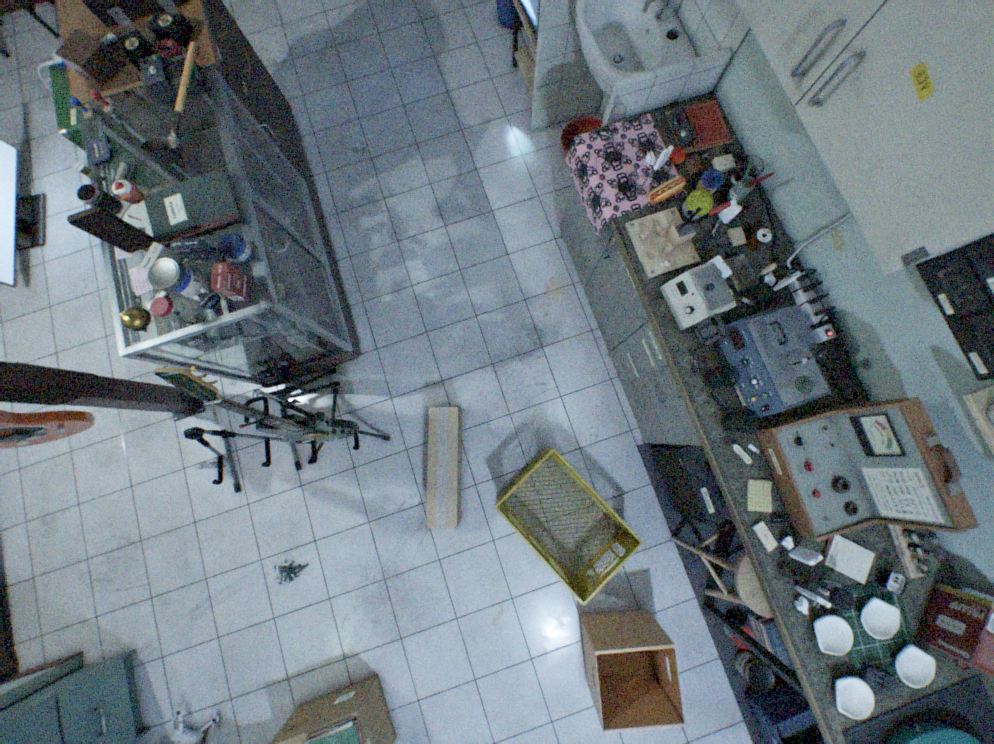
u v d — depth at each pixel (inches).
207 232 51.62
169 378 41.79
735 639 71.34
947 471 38.71
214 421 83.34
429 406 83.29
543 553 76.04
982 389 37.24
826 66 32.25
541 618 76.07
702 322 50.21
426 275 88.25
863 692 44.76
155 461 82.08
